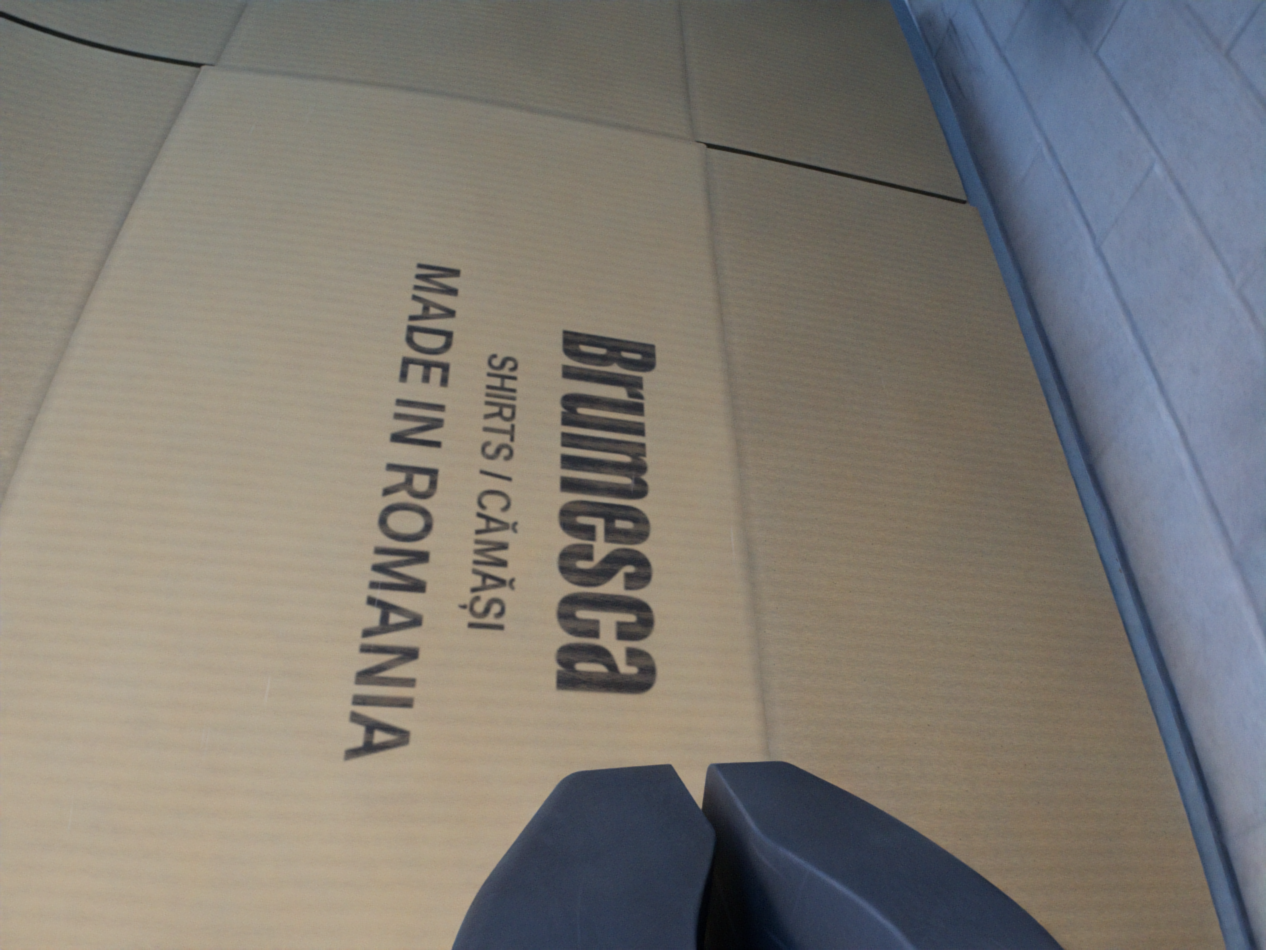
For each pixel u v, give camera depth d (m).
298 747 0.330
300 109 0.513
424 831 0.326
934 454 0.502
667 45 0.655
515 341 0.461
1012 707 0.427
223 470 0.379
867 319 0.548
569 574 0.398
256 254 0.445
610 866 0.106
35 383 0.374
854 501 0.468
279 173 0.480
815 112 0.658
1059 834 0.398
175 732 0.320
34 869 0.282
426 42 0.581
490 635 0.373
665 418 0.462
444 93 0.555
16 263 0.404
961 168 0.698
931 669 0.425
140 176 0.454
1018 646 0.447
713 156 0.593
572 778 0.131
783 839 0.116
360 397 0.417
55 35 0.498
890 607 0.438
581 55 0.617
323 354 0.424
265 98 0.511
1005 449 0.521
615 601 0.398
